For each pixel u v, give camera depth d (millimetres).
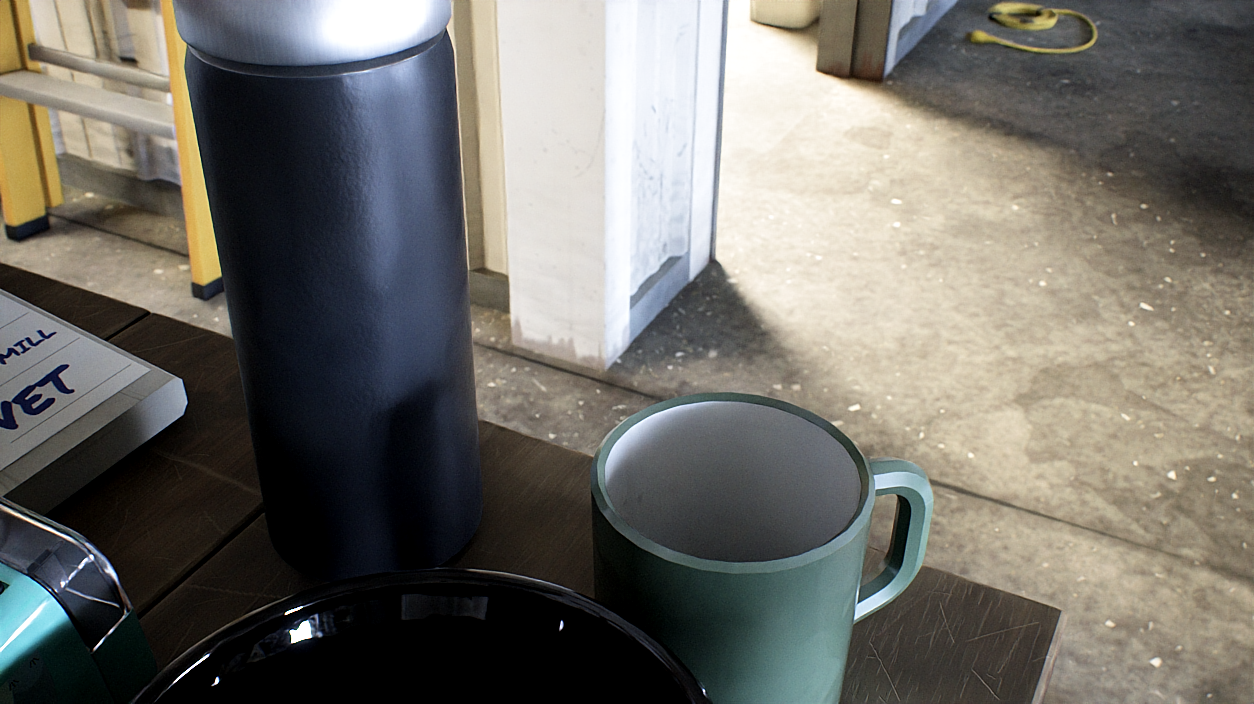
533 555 478
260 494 506
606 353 1923
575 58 1694
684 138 2005
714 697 366
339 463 429
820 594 353
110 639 359
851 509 384
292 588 462
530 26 1702
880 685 428
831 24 2918
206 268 2058
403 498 443
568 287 1889
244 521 493
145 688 312
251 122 366
